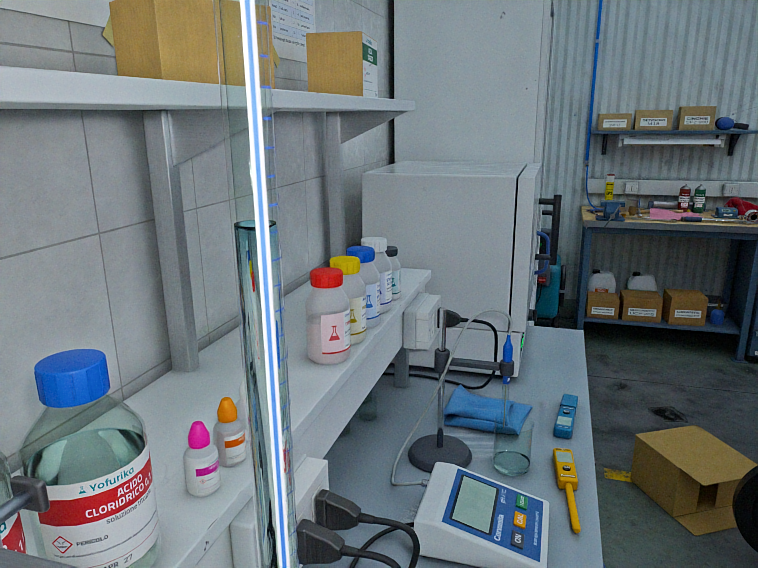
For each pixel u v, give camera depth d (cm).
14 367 59.9
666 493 234.2
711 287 422.5
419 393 139.0
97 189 68.9
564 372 149.6
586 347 401.5
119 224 72.8
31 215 60.5
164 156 73.8
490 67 167.7
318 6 124.8
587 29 400.6
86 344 69.0
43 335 63.0
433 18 168.6
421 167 153.4
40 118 60.7
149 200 77.8
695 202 394.0
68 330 66.3
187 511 53.0
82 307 68.0
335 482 105.6
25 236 60.0
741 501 201.3
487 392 139.2
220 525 52.6
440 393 109.1
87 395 40.8
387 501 100.2
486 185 132.8
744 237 356.0
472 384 143.4
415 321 113.5
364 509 98.3
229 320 99.4
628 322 393.0
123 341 75.0
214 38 62.3
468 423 121.9
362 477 107.0
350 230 154.5
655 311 390.2
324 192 135.5
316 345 83.2
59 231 64.0
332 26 132.9
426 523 85.0
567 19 402.8
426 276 130.5
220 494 55.4
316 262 134.0
